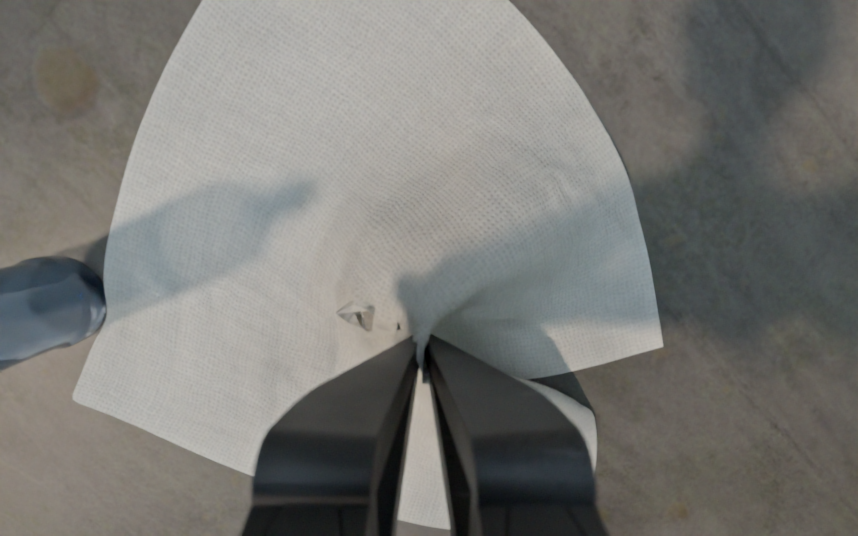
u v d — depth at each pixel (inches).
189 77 6.68
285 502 2.60
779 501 8.22
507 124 6.51
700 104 6.88
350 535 2.44
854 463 8.09
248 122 6.81
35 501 8.05
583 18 6.63
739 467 8.08
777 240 7.30
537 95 6.65
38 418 7.74
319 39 6.60
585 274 7.08
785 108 6.90
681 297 7.46
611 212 6.82
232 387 7.59
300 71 6.68
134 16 6.56
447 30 6.60
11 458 7.88
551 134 6.50
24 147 6.89
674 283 7.41
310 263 6.88
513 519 2.52
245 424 7.76
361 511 2.57
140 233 7.07
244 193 7.00
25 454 7.87
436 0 6.52
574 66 6.75
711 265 7.36
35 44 6.61
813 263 7.38
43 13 6.53
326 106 6.78
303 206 6.96
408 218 5.96
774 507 8.24
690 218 7.21
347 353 7.32
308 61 6.66
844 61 6.78
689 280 7.41
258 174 6.96
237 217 7.05
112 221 7.03
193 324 7.27
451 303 5.18
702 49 6.73
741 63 6.77
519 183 5.99
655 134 6.96
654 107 6.88
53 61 6.66
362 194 6.64
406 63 6.68
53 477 7.96
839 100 6.89
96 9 6.53
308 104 6.77
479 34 6.61
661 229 7.24
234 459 7.89
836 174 7.10
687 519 8.27
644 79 6.80
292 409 3.10
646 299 7.42
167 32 6.60
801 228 7.26
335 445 2.68
